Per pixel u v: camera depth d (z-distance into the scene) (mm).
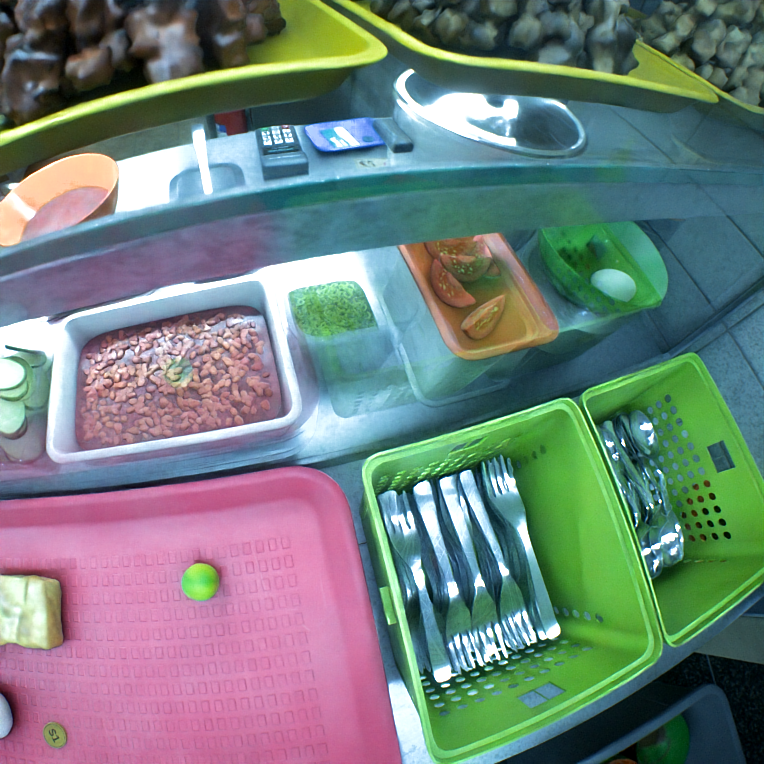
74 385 396
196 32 124
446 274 329
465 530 302
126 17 106
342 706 226
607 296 268
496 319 310
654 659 151
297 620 265
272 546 297
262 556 294
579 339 348
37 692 236
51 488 372
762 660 219
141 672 248
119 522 315
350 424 384
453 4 129
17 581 266
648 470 302
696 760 346
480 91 128
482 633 258
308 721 222
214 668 249
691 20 128
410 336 394
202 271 129
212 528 309
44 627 244
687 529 279
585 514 241
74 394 391
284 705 230
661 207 128
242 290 415
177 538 306
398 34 122
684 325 346
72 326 408
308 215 115
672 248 376
